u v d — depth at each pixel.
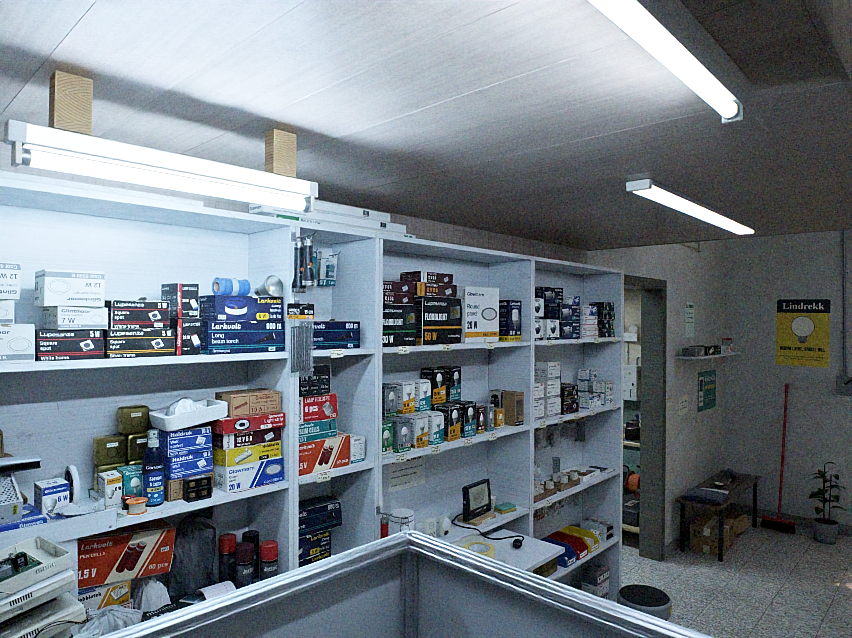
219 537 1.715
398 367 2.335
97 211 1.460
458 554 0.790
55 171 1.456
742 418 5.434
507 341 2.554
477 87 1.057
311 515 1.902
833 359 4.936
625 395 6.084
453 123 1.253
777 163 1.541
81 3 0.767
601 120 1.226
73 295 1.286
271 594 0.691
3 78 1.007
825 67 0.949
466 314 2.336
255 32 0.852
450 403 2.320
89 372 1.509
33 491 1.414
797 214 2.276
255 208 1.752
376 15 0.805
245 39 0.876
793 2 0.755
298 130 1.305
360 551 0.801
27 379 1.406
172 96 1.100
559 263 2.788
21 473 1.396
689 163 1.555
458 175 1.708
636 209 2.211
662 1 0.708
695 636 0.581
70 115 0.991
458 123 1.253
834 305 4.935
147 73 0.994
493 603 0.768
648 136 1.329
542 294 2.949
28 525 1.213
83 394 1.498
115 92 1.077
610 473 3.206
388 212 2.309
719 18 0.801
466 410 2.326
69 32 0.847
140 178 1.086
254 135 1.340
